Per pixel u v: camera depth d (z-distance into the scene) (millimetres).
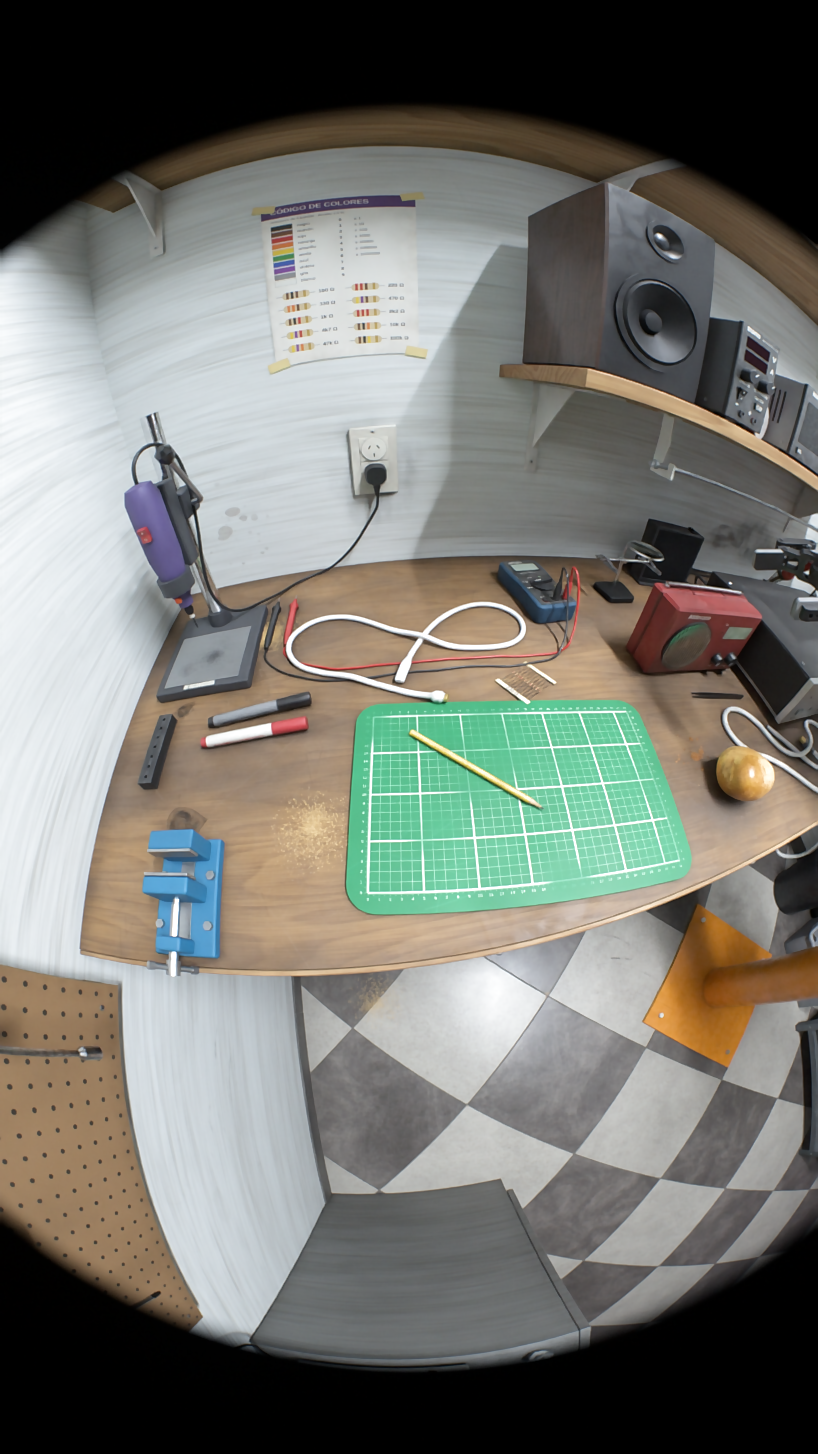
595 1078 740
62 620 305
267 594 603
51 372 146
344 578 620
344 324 296
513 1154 608
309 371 353
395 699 447
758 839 315
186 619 576
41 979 181
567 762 385
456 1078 790
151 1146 190
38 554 246
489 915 300
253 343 294
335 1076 793
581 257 127
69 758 317
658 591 399
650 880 302
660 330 176
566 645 501
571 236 108
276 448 447
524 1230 287
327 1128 679
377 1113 720
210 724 418
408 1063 824
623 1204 385
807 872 829
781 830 317
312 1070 801
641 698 445
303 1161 509
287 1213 311
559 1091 731
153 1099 251
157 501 293
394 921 299
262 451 445
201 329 249
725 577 472
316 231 151
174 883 264
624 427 442
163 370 283
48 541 258
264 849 338
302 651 505
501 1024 887
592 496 566
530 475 533
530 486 551
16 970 156
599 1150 567
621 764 381
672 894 295
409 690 445
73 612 324
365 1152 631
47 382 150
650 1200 362
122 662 436
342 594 588
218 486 475
